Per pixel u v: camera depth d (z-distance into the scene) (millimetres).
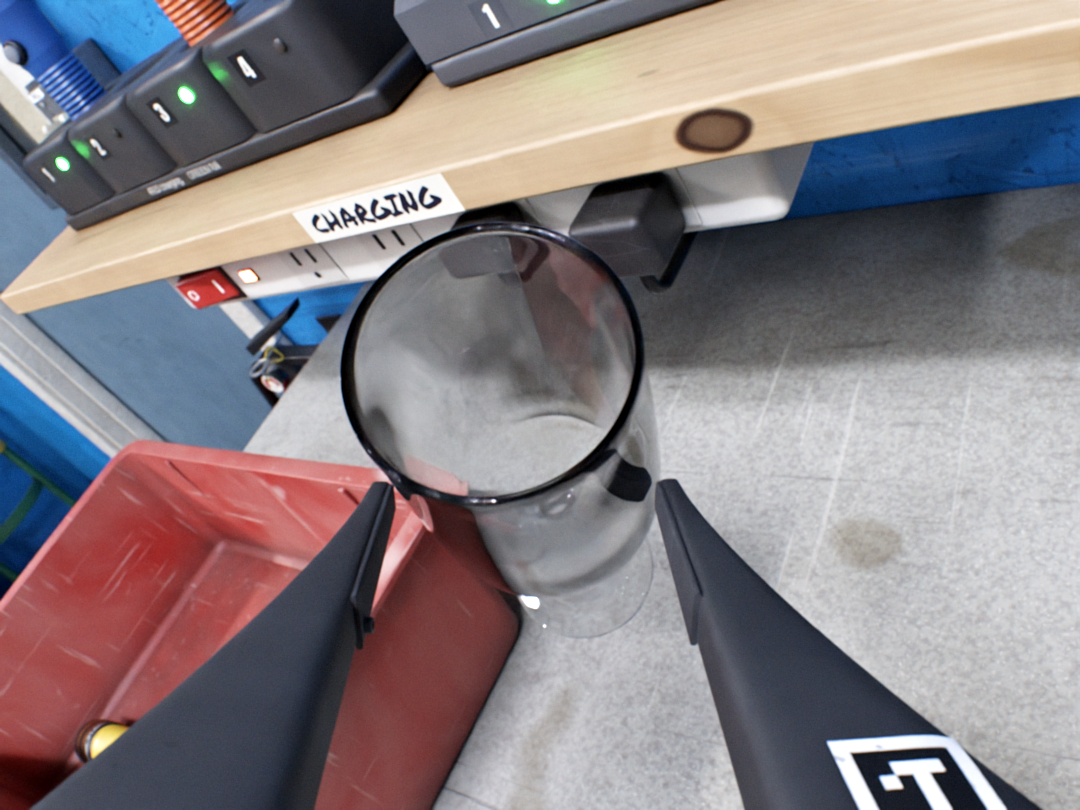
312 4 321
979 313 440
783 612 131
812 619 372
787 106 202
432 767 398
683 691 380
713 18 245
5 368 1768
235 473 505
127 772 97
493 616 429
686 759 357
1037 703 300
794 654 121
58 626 561
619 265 257
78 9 716
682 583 149
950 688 321
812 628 127
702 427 488
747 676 117
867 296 492
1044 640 314
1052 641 312
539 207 290
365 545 153
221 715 108
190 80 374
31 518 2399
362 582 142
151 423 1856
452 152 276
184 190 456
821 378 467
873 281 498
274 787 97
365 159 320
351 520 161
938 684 324
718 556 148
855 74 187
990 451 382
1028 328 417
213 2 397
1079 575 323
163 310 1340
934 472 391
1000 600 334
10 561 2347
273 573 597
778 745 104
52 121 790
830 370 468
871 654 347
